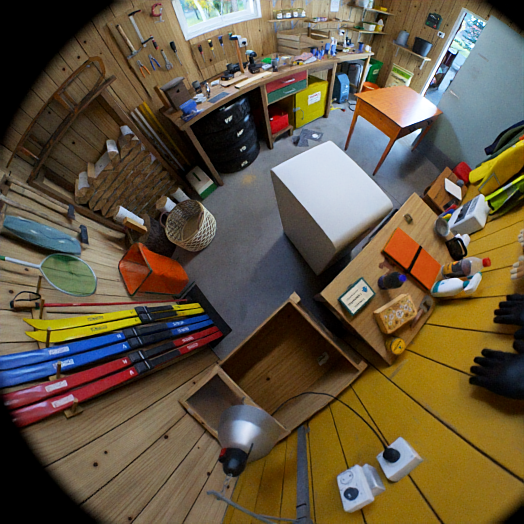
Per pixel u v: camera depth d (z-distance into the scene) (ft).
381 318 2.072
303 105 5.091
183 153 5.151
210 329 4.549
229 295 5.090
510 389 0.488
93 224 3.000
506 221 1.719
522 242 1.074
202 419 2.197
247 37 2.681
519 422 0.331
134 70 1.600
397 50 4.346
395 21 2.815
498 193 1.819
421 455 0.748
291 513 0.770
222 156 4.861
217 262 5.259
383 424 1.356
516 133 1.639
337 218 2.442
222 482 1.450
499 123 2.456
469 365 1.088
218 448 2.076
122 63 1.202
